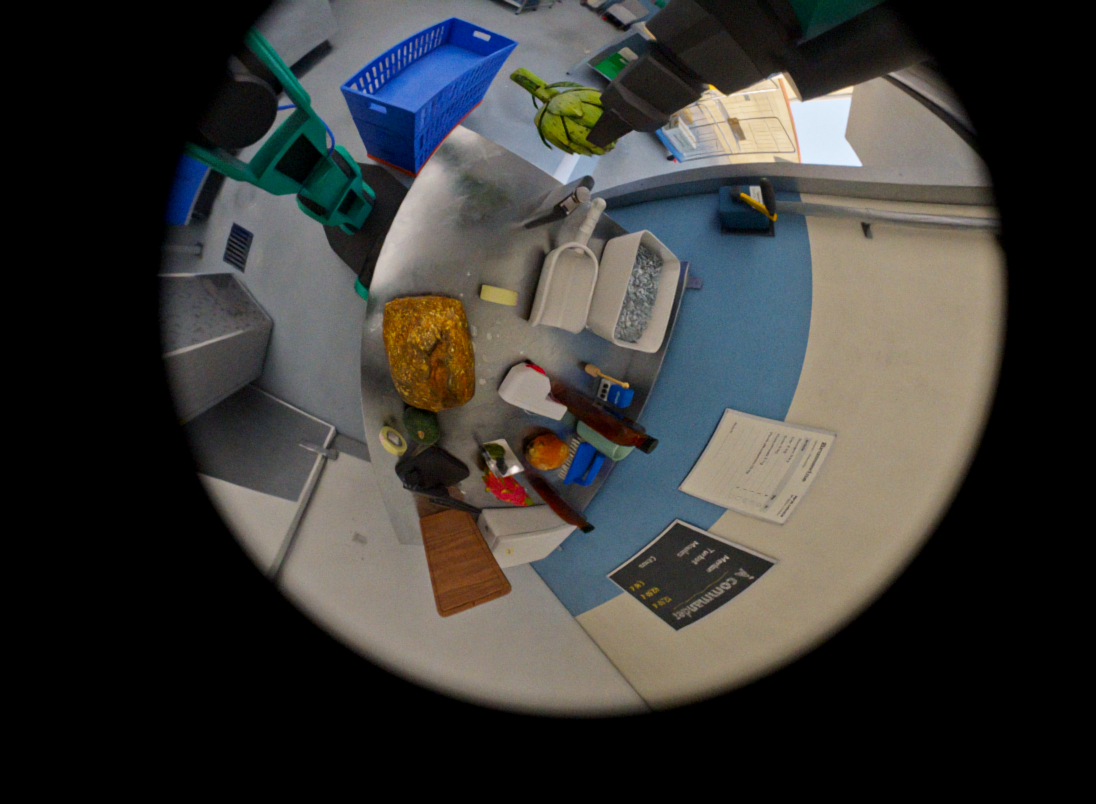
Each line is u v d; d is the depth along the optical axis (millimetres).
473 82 448
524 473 384
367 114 203
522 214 347
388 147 427
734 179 423
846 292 163
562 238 399
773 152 1053
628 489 386
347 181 248
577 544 333
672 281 481
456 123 721
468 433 308
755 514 119
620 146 1627
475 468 308
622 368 535
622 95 103
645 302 473
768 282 351
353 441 451
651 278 483
